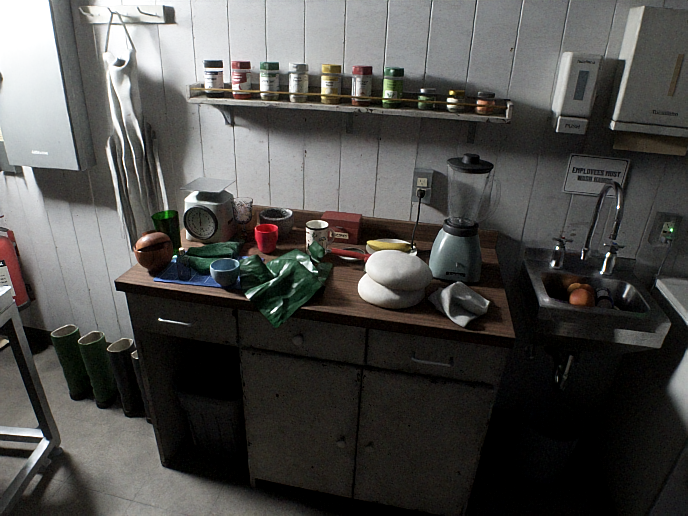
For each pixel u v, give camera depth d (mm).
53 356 2421
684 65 1277
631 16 1314
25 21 1624
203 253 1529
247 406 1555
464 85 1532
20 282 2230
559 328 1444
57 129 1790
